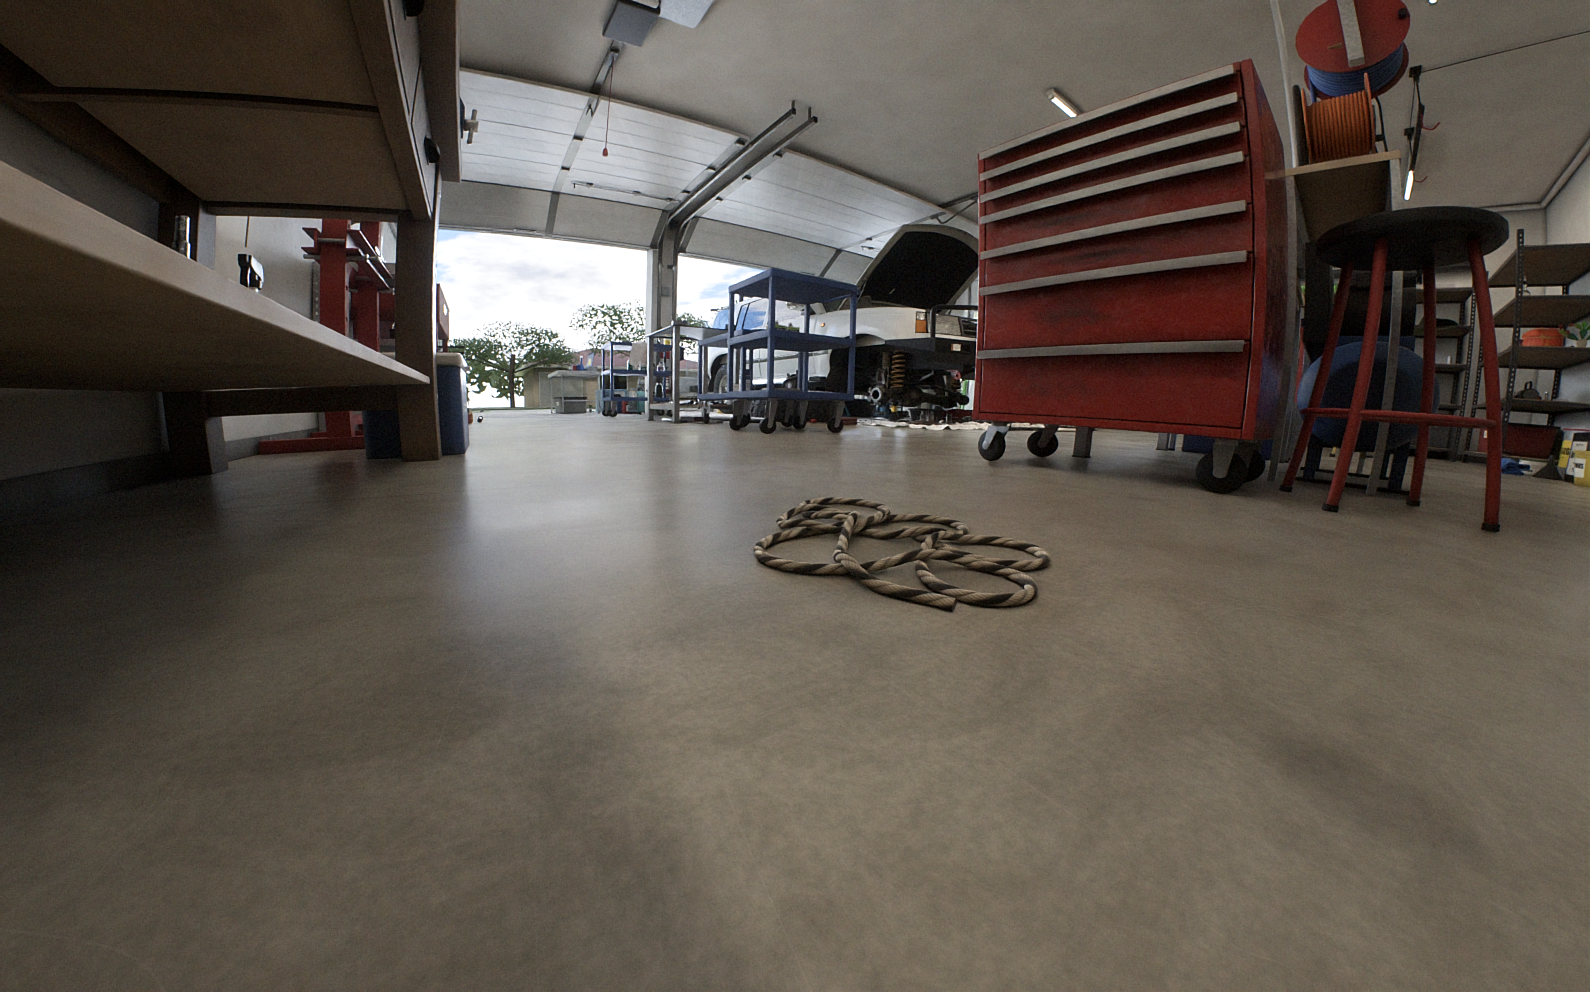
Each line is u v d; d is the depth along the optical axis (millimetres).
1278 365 851
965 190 4179
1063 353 996
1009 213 1047
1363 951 66
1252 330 697
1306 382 961
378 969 76
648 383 3752
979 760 170
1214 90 641
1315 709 170
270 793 122
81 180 458
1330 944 71
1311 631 247
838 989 84
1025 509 653
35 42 227
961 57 2284
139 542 356
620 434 2107
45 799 85
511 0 1781
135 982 51
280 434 1392
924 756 174
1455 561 353
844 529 478
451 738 170
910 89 2667
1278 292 770
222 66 375
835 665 248
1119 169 836
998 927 98
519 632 270
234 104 446
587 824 136
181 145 504
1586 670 140
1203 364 779
